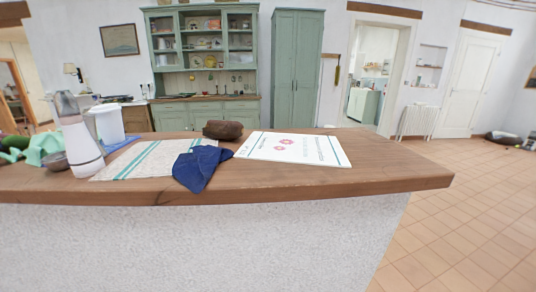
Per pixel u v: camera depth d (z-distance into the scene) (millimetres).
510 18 2591
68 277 491
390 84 3195
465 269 1005
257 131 646
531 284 870
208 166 368
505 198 1625
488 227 1300
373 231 480
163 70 2380
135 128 2523
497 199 1621
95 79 2593
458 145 3118
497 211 1461
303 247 482
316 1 2424
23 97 4310
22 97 4316
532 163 2353
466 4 2478
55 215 387
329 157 430
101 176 347
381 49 4036
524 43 2779
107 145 518
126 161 414
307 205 421
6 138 450
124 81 2653
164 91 2724
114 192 314
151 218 406
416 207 1606
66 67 2265
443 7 2503
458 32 2667
